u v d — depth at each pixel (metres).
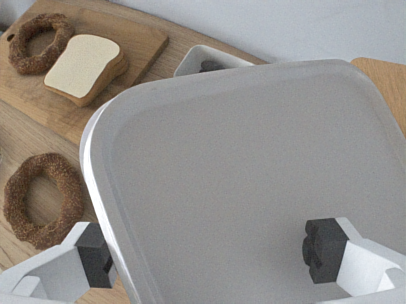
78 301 0.343
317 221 0.093
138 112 0.102
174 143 0.103
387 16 0.255
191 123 0.108
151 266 0.085
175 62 0.452
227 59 0.426
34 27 0.445
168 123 0.105
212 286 0.089
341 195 0.121
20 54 0.418
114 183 0.089
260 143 0.116
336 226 0.089
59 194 0.388
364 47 0.314
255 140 0.115
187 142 0.105
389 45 0.286
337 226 0.089
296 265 0.101
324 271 0.086
